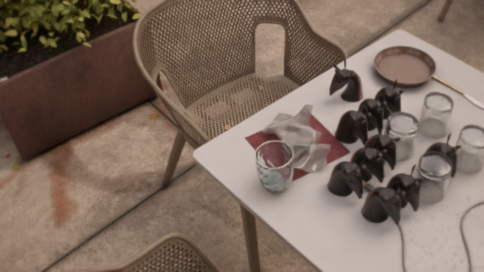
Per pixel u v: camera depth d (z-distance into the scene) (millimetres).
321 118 1350
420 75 1443
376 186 1177
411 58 1502
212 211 2094
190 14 1785
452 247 1041
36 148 2321
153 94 2578
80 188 2216
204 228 2035
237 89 1918
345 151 1260
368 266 1028
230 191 1197
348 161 1129
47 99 2223
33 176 2280
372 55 1534
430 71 1448
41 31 2402
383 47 1562
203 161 1265
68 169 2301
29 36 2378
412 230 1082
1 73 2174
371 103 1258
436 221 1093
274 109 1385
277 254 1930
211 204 2120
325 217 1125
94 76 2313
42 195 2196
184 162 2295
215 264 1913
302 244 1078
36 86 2155
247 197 1178
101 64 2301
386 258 1038
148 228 2047
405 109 1357
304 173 1218
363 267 1027
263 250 1947
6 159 2369
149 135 2431
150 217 2087
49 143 2353
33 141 2291
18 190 2222
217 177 1226
